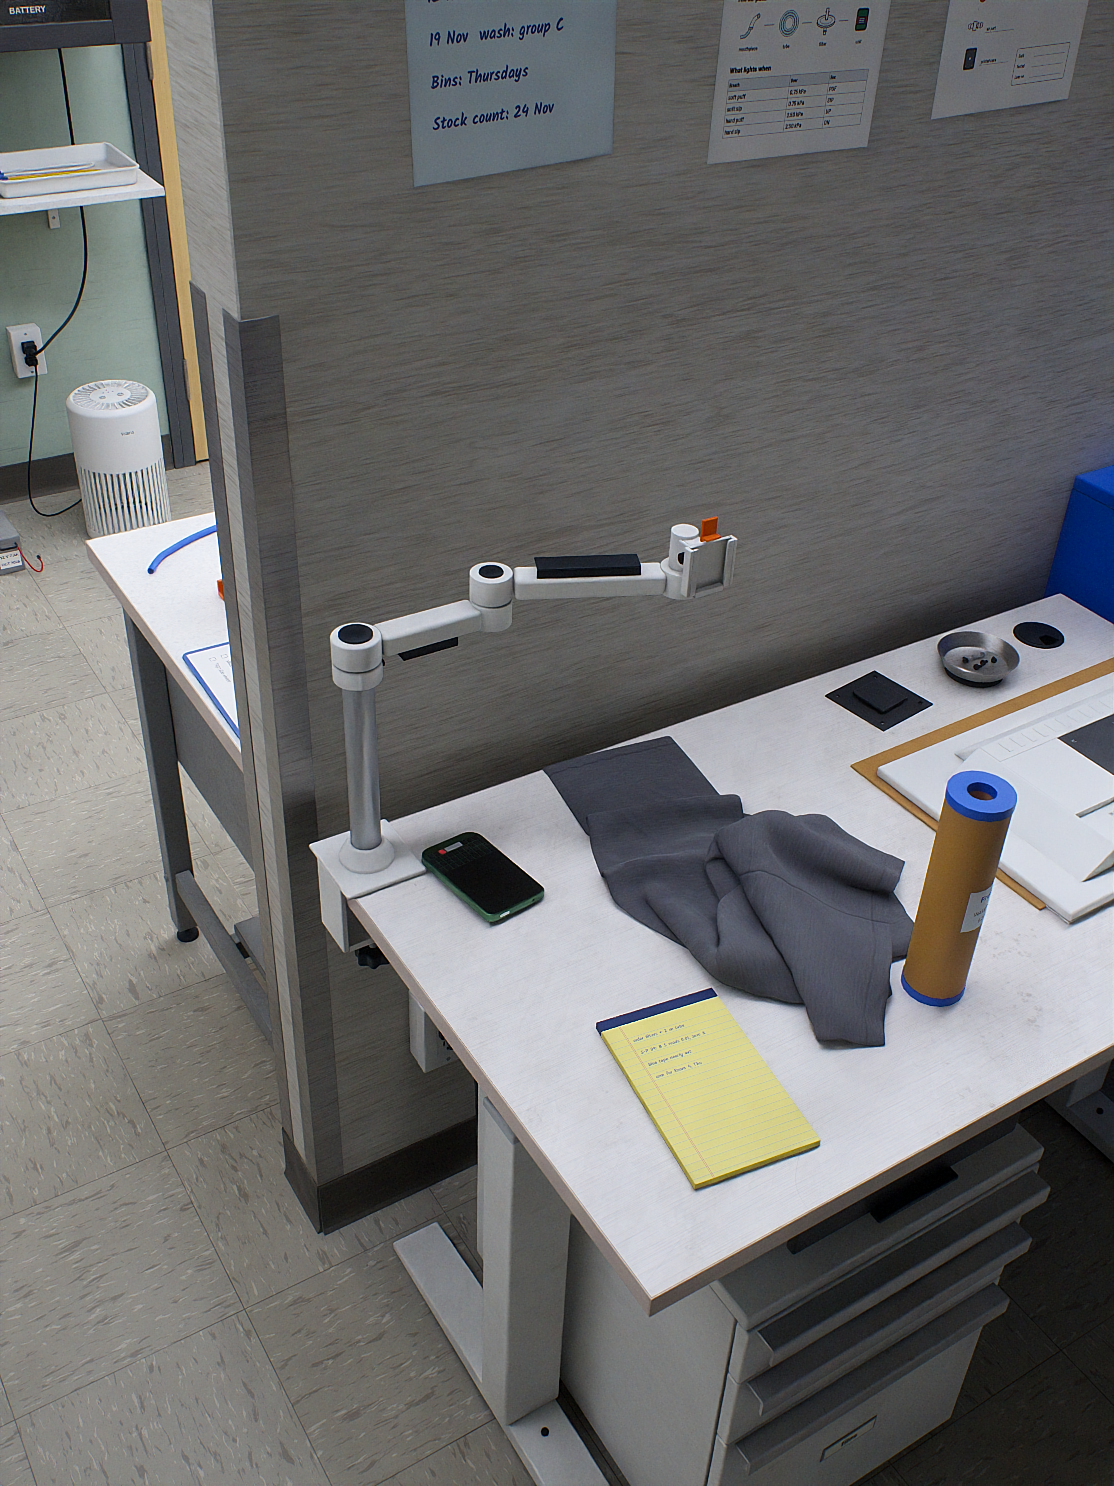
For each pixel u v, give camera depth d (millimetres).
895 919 1551
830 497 1855
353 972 1838
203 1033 2377
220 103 1208
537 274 1455
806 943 1470
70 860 2706
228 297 1319
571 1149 1303
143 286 3739
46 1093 2265
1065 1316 2019
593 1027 1422
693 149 1477
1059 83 1696
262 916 1855
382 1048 1944
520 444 1552
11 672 3199
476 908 1533
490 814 1682
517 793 1716
